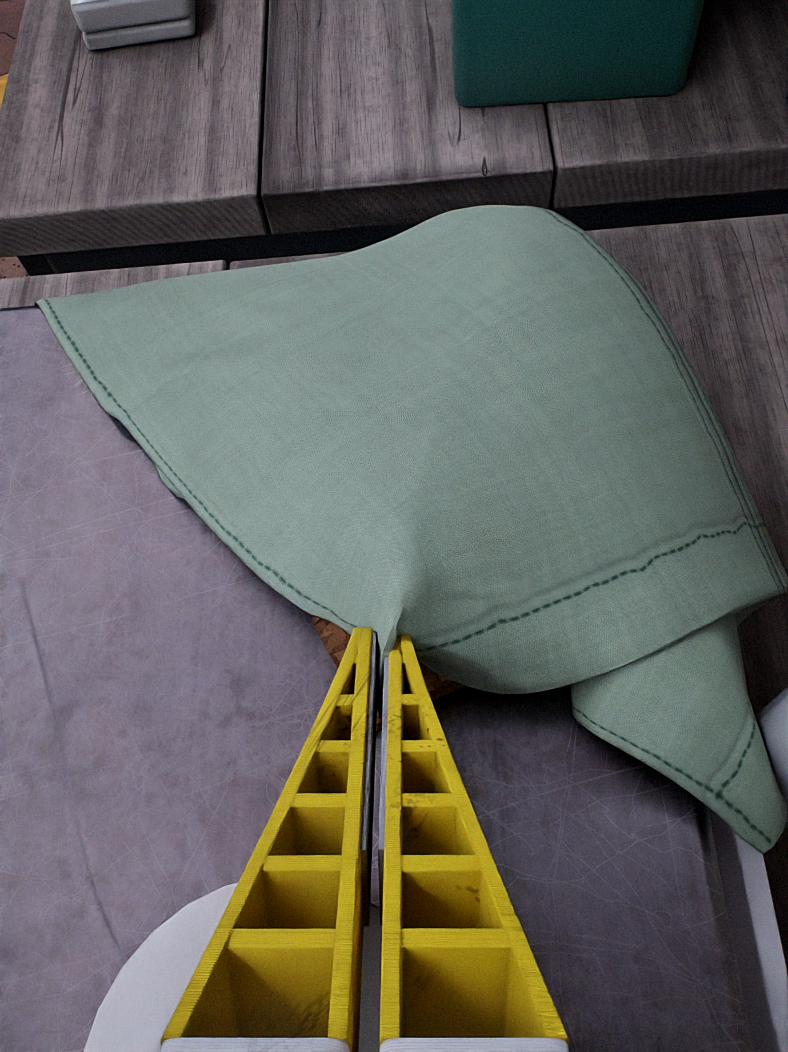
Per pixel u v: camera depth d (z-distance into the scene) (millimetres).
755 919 220
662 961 200
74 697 239
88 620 249
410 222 483
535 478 221
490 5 425
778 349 394
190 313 284
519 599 206
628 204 482
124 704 237
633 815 215
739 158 454
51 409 282
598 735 210
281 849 146
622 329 259
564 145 460
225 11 532
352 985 121
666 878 208
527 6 425
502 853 213
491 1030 135
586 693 214
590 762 221
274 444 241
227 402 258
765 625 340
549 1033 114
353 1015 122
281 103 492
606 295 264
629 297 267
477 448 223
